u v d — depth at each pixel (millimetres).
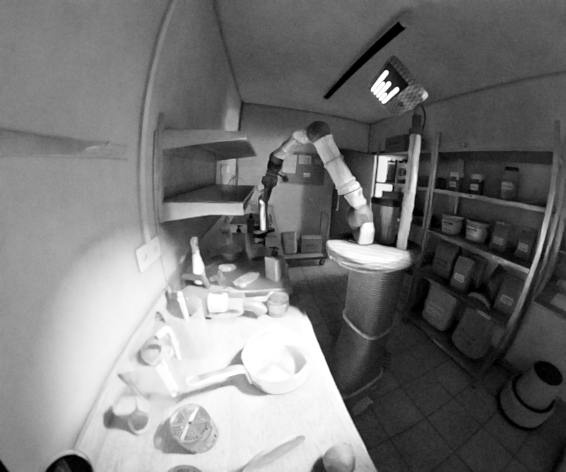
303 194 3285
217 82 1231
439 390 1060
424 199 2313
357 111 2861
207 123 1199
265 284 917
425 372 1244
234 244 1194
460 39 927
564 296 685
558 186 959
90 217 266
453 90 1670
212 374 326
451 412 864
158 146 583
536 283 1052
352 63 1423
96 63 190
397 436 748
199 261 790
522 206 928
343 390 867
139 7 236
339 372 949
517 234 1269
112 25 183
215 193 983
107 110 278
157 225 619
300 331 664
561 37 525
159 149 588
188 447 173
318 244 3191
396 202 838
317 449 265
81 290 212
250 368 456
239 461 200
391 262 677
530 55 798
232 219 2068
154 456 131
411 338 1652
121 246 390
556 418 541
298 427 314
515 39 731
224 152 1576
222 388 368
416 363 1345
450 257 1582
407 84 555
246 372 386
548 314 942
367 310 878
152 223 587
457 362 1225
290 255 2996
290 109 2891
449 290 1430
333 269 3045
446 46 1043
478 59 1072
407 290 2061
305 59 1468
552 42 597
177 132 614
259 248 1348
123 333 325
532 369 756
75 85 156
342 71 1667
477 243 1354
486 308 1155
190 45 636
